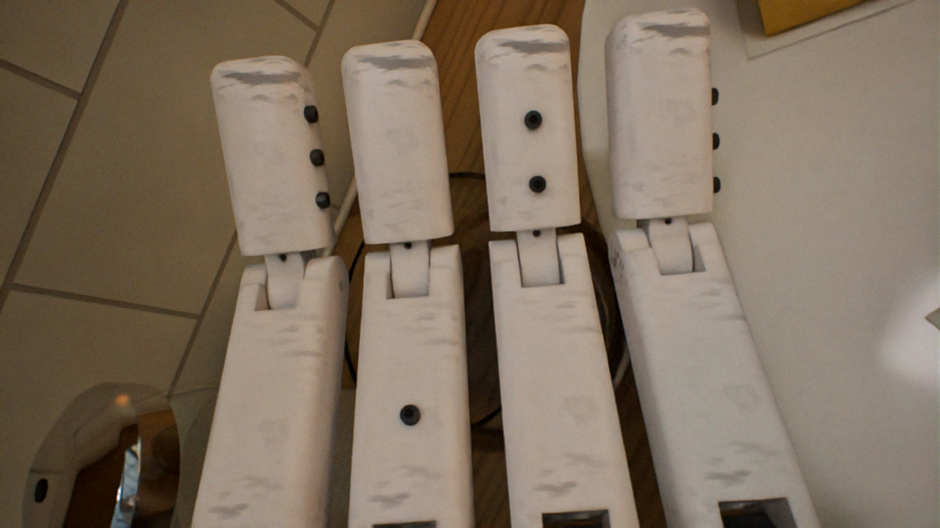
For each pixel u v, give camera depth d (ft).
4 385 0.671
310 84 0.271
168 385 0.833
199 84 0.730
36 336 0.680
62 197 0.654
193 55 0.713
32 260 0.652
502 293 0.252
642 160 0.250
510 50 0.243
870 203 0.297
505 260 0.260
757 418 0.210
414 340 0.242
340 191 0.960
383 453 0.217
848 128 0.312
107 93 0.655
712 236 0.261
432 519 0.203
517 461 0.212
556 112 0.247
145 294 0.764
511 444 0.217
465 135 0.858
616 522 0.196
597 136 0.404
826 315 0.297
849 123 0.312
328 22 0.841
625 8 0.416
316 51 0.841
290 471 0.217
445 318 0.247
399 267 0.270
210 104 0.748
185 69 0.711
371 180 0.256
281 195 0.259
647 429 0.243
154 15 0.666
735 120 0.349
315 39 0.834
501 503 0.679
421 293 0.270
